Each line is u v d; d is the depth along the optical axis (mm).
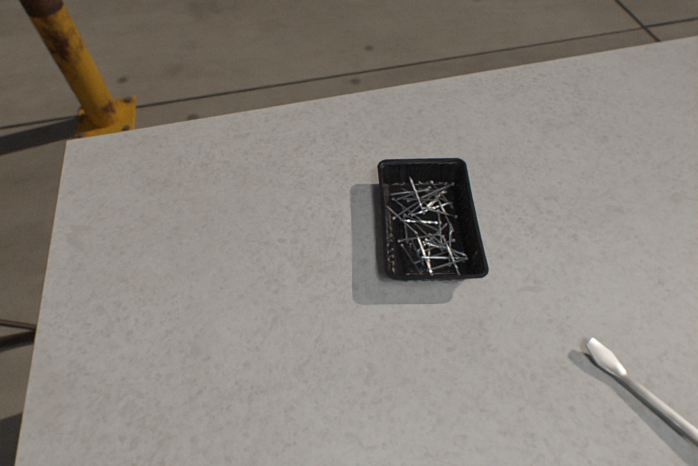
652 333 498
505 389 469
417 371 482
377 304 527
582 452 435
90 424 462
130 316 528
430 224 586
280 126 697
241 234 587
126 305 536
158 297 540
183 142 684
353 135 681
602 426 447
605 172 626
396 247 569
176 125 705
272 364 491
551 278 539
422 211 590
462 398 466
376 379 479
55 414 469
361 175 637
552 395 465
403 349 496
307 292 538
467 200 571
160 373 490
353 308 525
